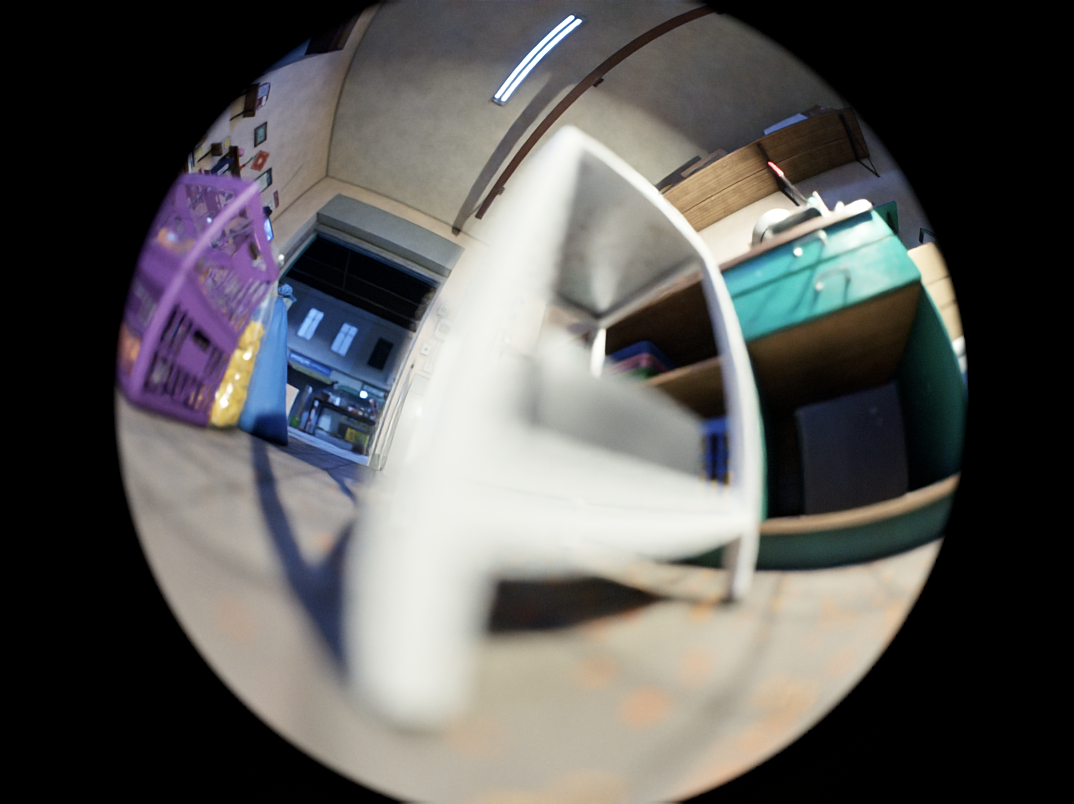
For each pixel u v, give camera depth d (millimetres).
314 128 837
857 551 143
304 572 123
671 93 872
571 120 1405
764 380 586
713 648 114
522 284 118
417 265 2624
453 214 2609
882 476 148
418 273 2618
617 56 534
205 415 239
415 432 78
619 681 95
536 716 61
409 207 2460
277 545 131
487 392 96
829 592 110
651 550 563
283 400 747
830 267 277
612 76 876
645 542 122
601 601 259
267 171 713
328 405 4263
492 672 100
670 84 783
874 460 177
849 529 183
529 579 322
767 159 684
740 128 887
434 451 80
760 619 135
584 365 212
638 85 901
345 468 1073
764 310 446
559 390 191
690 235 391
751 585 250
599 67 661
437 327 2385
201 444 166
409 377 2197
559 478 126
